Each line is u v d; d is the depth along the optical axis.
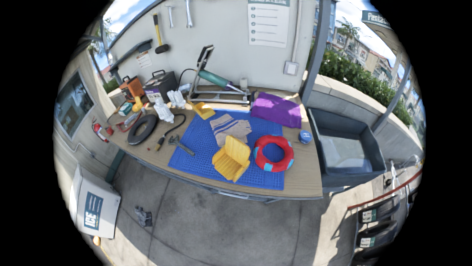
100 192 0.495
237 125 0.458
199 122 0.487
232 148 0.335
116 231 0.470
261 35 0.416
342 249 0.403
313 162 0.344
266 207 0.969
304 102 0.642
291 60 0.490
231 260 0.609
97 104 0.687
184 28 0.401
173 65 0.620
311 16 0.245
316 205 0.898
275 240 0.731
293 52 0.439
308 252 0.556
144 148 0.406
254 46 0.476
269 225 0.844
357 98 0.504
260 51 0.494
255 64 0.564
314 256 0.496
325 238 0.609
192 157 0.375
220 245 0.722
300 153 0.371
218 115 0.511
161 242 0.641
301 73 0.533
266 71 0.585
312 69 0.457
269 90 0.656
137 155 0.381
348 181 0.452
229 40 0.467
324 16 0.197
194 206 0.982
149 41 0.419
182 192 1.075
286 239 0.719
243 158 0.323
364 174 0.342
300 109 0.519
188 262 0.541
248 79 0.653
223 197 1.056
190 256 0.599
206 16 0.348
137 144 0.422
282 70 0.554
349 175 0.366
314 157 0.356
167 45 0.461
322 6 0.154
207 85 0.737
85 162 0.470
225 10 0.319
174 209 0.937
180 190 1.088
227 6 0.298
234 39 0.459
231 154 0.354
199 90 0.696
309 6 0.200
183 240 0.717
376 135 0.650
